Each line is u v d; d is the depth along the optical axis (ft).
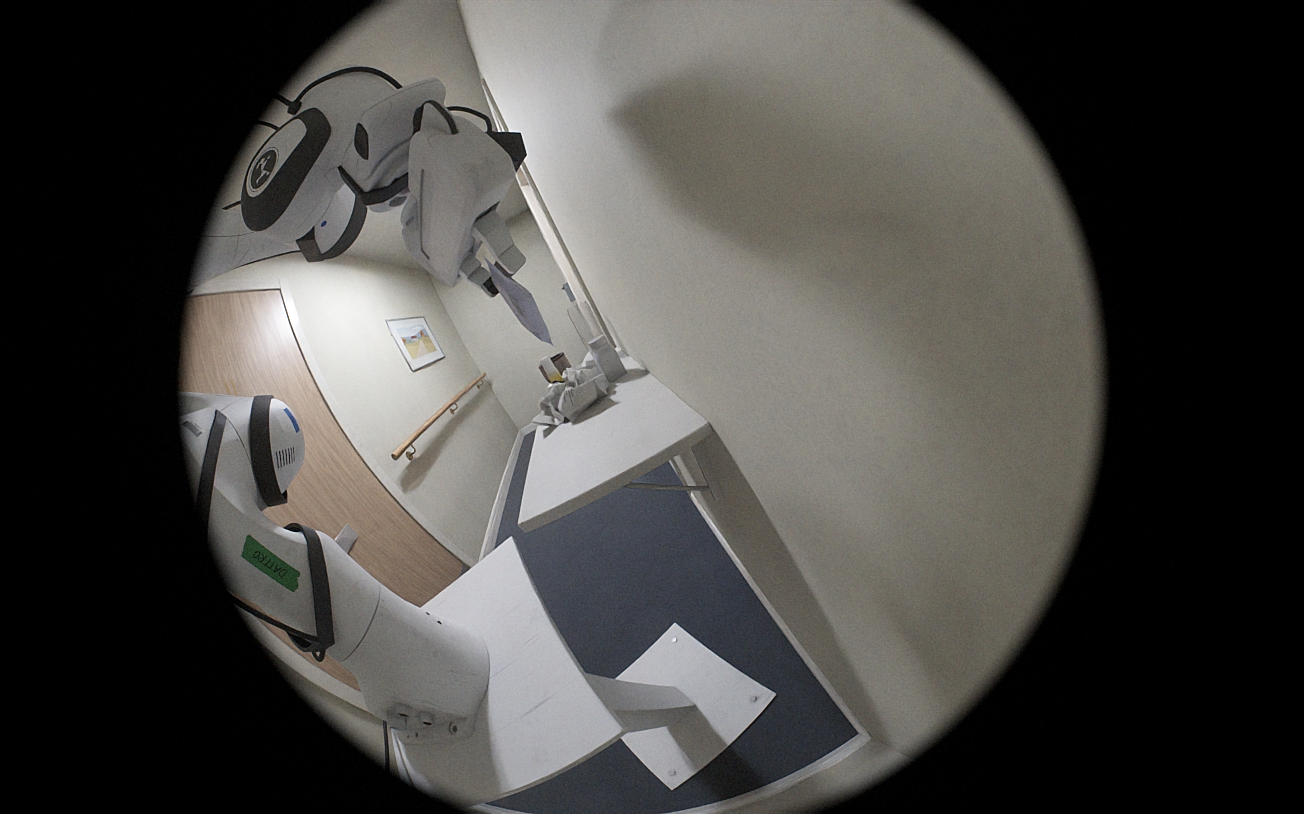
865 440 0.268
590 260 1.561
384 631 0.306
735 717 1.084
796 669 1.317
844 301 0.220
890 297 0.165
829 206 0.174
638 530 3.953
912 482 0.201
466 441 6.100
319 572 0.231
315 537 0.287
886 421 0.224
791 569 0.813
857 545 0.347
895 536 0.243
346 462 2.288
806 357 0.322
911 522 0.209
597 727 0.300
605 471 0.958
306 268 2.047
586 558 3.775
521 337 9.167
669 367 1.119
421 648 0.368
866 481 0.287
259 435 0.207
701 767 0.652
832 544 0.441
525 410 9.929
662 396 1.304
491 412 8.418
